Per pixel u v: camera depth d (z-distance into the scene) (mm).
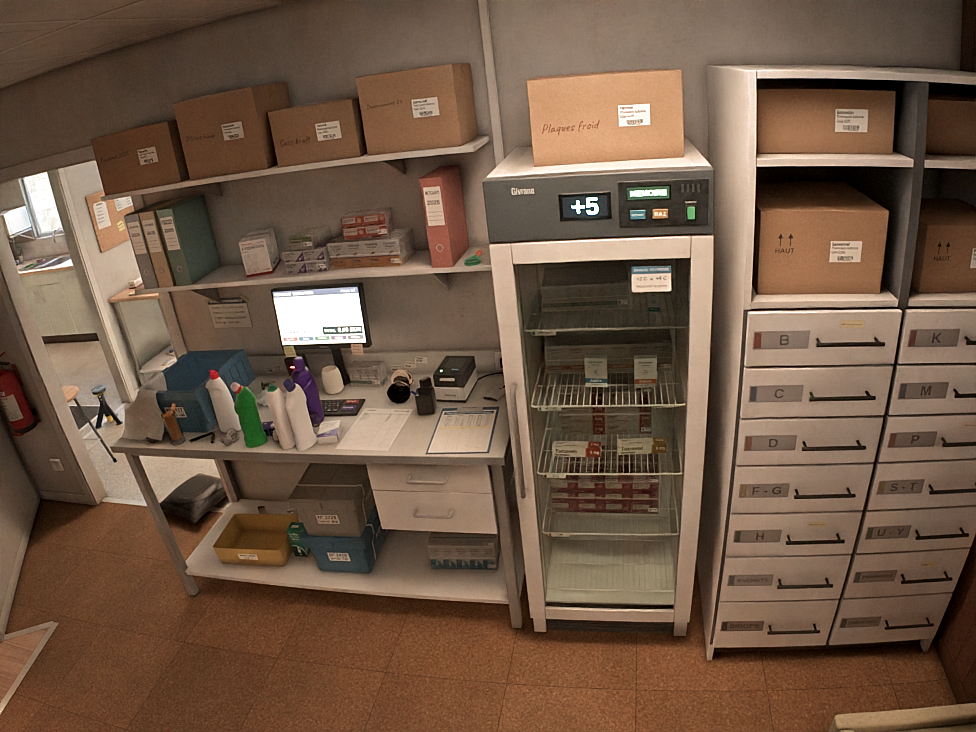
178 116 2202
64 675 2484
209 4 1884
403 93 2043
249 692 2412
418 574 2745
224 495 3614
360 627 2707
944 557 1933
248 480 3348
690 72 2107
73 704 2339
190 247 2530
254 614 2816
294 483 3294
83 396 5249
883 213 1556
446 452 2228
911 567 1974
